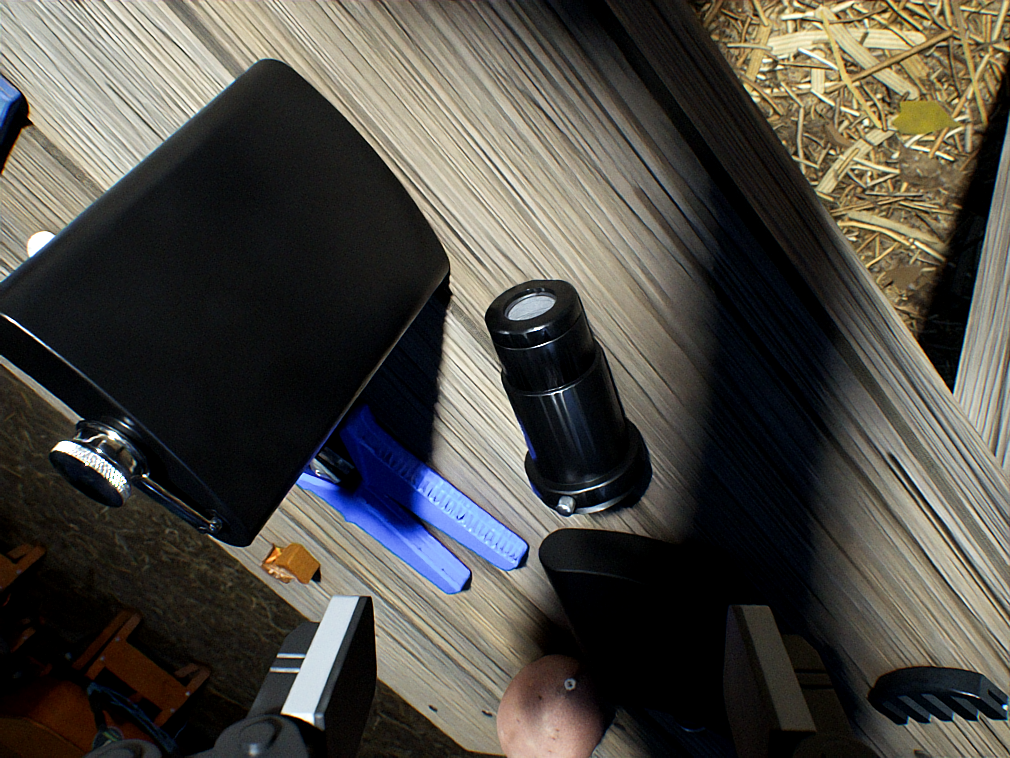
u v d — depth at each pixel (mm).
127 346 237
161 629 4173
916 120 1017
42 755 4467
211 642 3953
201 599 3555
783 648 157
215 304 255
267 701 151
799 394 301
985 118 983
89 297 235
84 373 229
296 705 144
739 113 268
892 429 295
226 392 253
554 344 297
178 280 250
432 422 412
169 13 302
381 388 410
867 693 416
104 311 236
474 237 315
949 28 937
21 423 3008
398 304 306
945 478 304
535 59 254
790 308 277
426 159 299
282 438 266
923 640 369
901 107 1013
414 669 661
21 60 353
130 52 323
